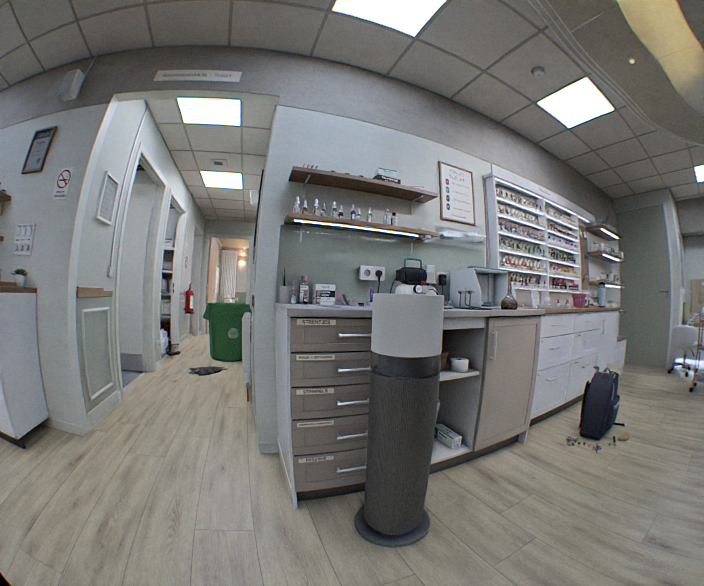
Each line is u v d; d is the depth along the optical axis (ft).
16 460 1.379
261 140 8.579
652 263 9.023
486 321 4.595
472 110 7.075
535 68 4.716
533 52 4.262
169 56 4.042
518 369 4.863
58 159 3.173
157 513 2.349
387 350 2.864
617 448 3.767
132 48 3.555
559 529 2.267
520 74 5.140
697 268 8.399
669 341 7.945
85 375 3.870
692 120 3.040
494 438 4.629
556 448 4.532
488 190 6.894
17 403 1.985
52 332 3.220
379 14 3.999
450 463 4.479
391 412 2.793
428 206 6.305
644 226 9.371
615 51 2.768
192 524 2.407
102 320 4.886
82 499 1.796
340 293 4.926
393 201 5.972
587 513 2.356
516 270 6.938
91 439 3.326
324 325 3.514
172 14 3.079
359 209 5.405
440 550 2.425
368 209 5.752
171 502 2.693
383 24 4.281
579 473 3.431
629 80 3.314
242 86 4.755
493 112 7.023
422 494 2.837
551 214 7.848
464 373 4.482
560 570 1.536
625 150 6.751
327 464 3.461
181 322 13.073
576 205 8.421
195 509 2.730
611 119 5.528
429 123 6.432
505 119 7.227
